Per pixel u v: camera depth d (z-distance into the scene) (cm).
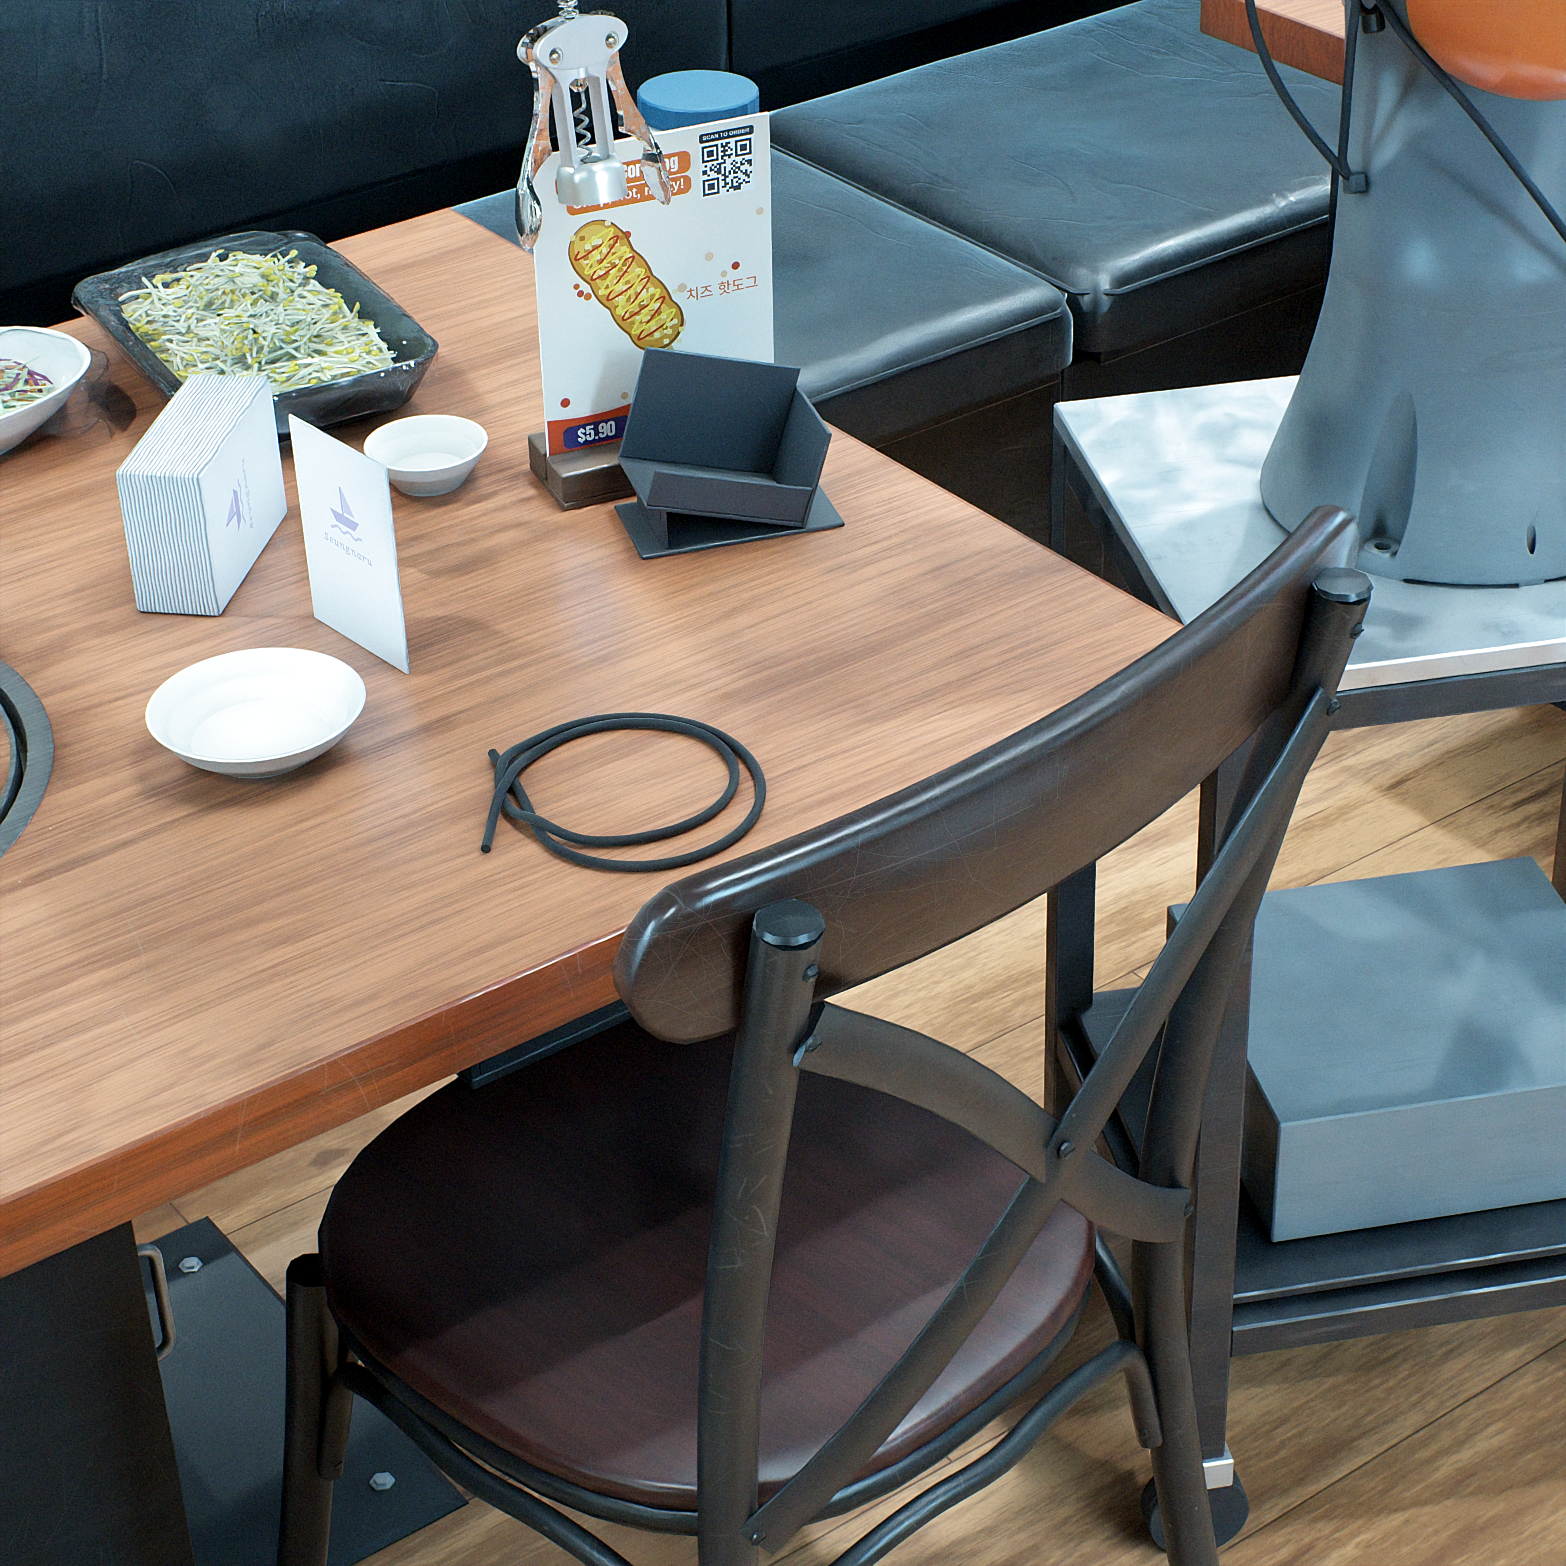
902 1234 177.8
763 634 177.9
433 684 174.6
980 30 346.9
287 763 164.7
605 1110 187.9
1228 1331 207.3
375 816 163.7
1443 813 293.7
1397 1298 209.4
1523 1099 209.1
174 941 155.0
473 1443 168.4
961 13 333.6
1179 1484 186.9
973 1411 168.5
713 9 313.8
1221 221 294.6
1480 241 182.0
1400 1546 218.4
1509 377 184.5
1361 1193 210.8
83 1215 141.8
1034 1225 155.2
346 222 309.2
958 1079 143.4
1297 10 259.7
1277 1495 222.8
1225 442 205.3
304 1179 255.2
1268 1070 211.2
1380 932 223.8
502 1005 151.7
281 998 150.8
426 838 161.8
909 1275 174.9
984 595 180.7
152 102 282.9
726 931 130.0
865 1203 180.1
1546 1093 209.1
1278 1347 209.1
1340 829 292.1
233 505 182.4
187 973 152.7
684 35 312.9
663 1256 177.0
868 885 133.3
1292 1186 209.4
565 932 154.5
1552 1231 212.0
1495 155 183.6
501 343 211.2
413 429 196.5
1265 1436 227.6
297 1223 250.7
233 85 287.2
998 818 136.6
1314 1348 235.0
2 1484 199.0
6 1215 139.2
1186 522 196.5
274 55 288.7
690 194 186.4
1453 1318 210.6
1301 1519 220.8
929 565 183.9
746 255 190.2
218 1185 255.0
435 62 298.2
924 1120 185.9
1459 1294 209.7
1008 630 177.4
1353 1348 234.9
